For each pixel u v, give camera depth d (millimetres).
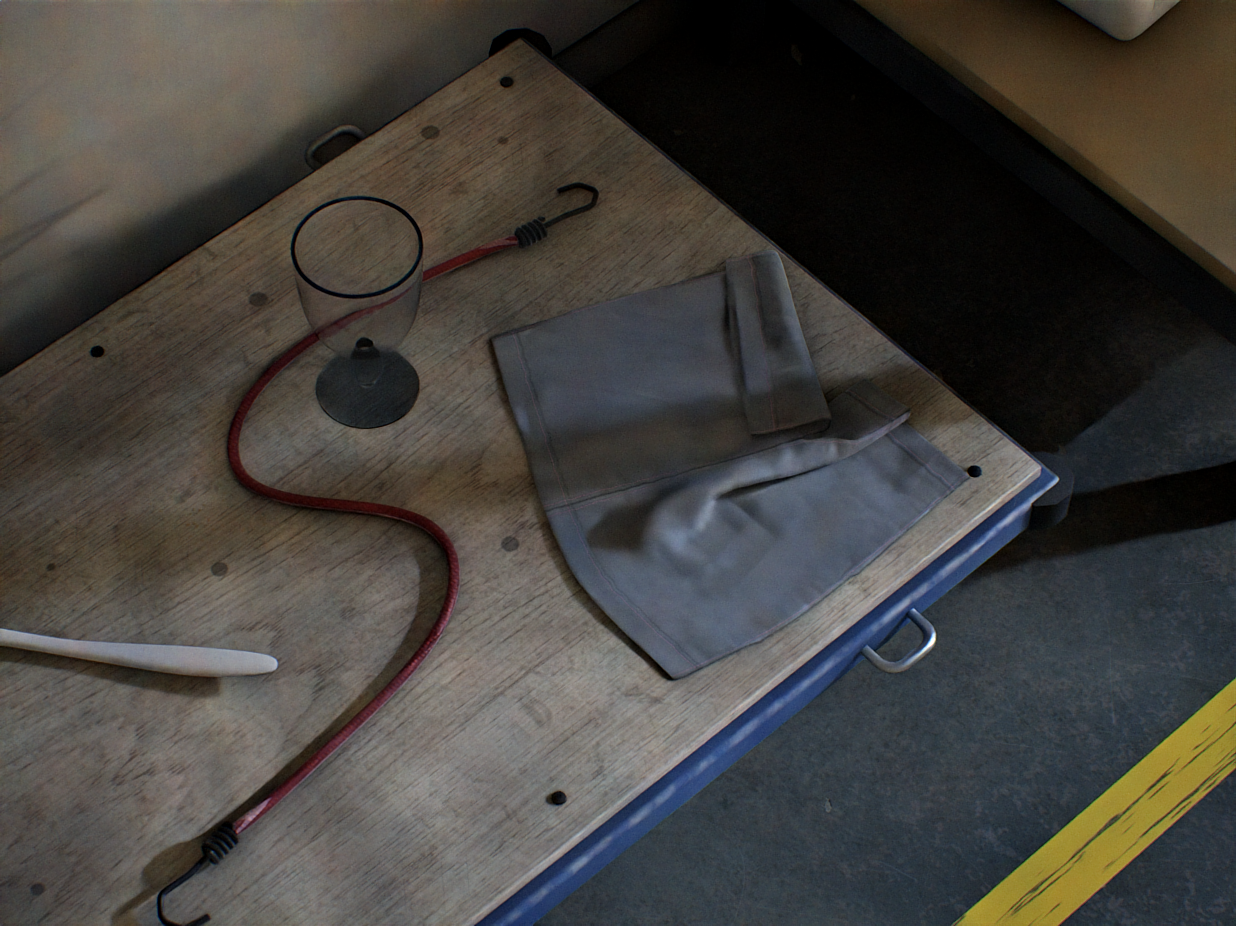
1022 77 2407
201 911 1972
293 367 2221
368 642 2090
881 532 2145
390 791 2025
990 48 2424
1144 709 2304
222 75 2291
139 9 2178
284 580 2117
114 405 2200
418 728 2052
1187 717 2301
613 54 2638
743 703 2068
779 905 2207
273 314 2249
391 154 2338
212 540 2135
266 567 2123
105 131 2236
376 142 2344
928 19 2440
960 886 2218
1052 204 2584
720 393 2211
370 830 2008
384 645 2089
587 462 2175
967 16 2443
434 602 2109
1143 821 2249
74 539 2134
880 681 2315
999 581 2368
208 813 2013
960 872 2224
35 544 2131
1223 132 2378
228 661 2063
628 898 2208
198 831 2005
